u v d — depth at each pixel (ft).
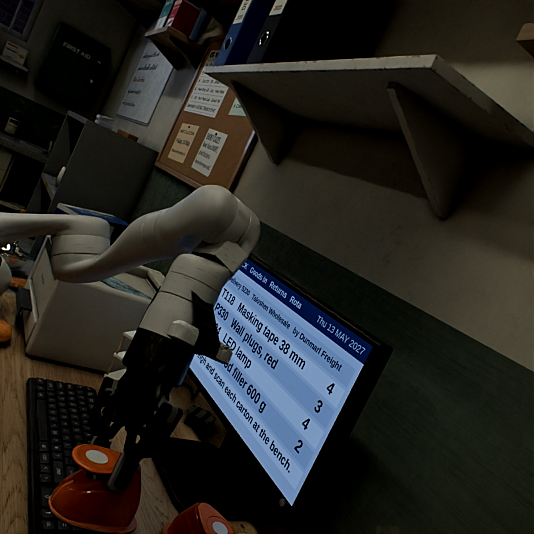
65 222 2.756
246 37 4.480
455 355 2.716
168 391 1.993
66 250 2.754
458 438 2.550
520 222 2.669
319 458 2.593
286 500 2.676
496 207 2.815
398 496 2.711
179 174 6.864
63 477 2.634
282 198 4.659
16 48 11.995
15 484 2.543
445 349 2.777
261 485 3.566
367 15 4.144
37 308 4.061
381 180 3.653
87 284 3.826
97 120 9.193
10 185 13.000
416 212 3.280
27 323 4.050
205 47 8.018
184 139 7.219
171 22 7.682
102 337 3.987
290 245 4.305
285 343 3.067
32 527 2.283
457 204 3.037
